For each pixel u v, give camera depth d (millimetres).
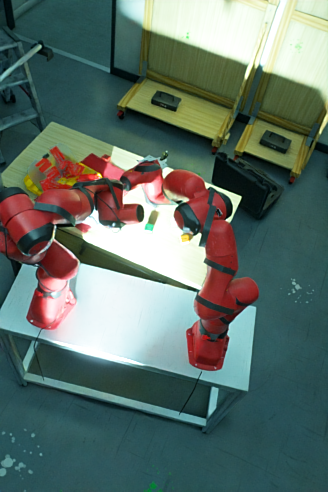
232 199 2293
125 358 1752
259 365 2628
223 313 1530
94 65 4177
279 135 3506
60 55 4208
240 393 1781
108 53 4324
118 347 1775
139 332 1824
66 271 1535
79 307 1857
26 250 1237
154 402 2428
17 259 1377
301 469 2319
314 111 3533
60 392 2398
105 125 3705
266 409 2480
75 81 4003
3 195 1260
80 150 2366
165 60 3735
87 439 2278
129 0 3539
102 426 2323
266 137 3551
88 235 2049
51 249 1549
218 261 1469
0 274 2771
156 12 3454
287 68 3363
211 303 1497
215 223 1453
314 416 2490
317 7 2972
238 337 1865
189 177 1516
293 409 2499
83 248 2661
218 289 1499
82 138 2422
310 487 2274
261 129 3682
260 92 3579
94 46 4365
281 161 3480
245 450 2340
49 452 2222
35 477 2151
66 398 2384
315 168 3711
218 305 1505
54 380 2295
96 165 2312
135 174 1800
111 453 2253
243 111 3871
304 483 2282
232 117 3437
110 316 1850
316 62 3243
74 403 2374
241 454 2326
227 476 2257
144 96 3749
